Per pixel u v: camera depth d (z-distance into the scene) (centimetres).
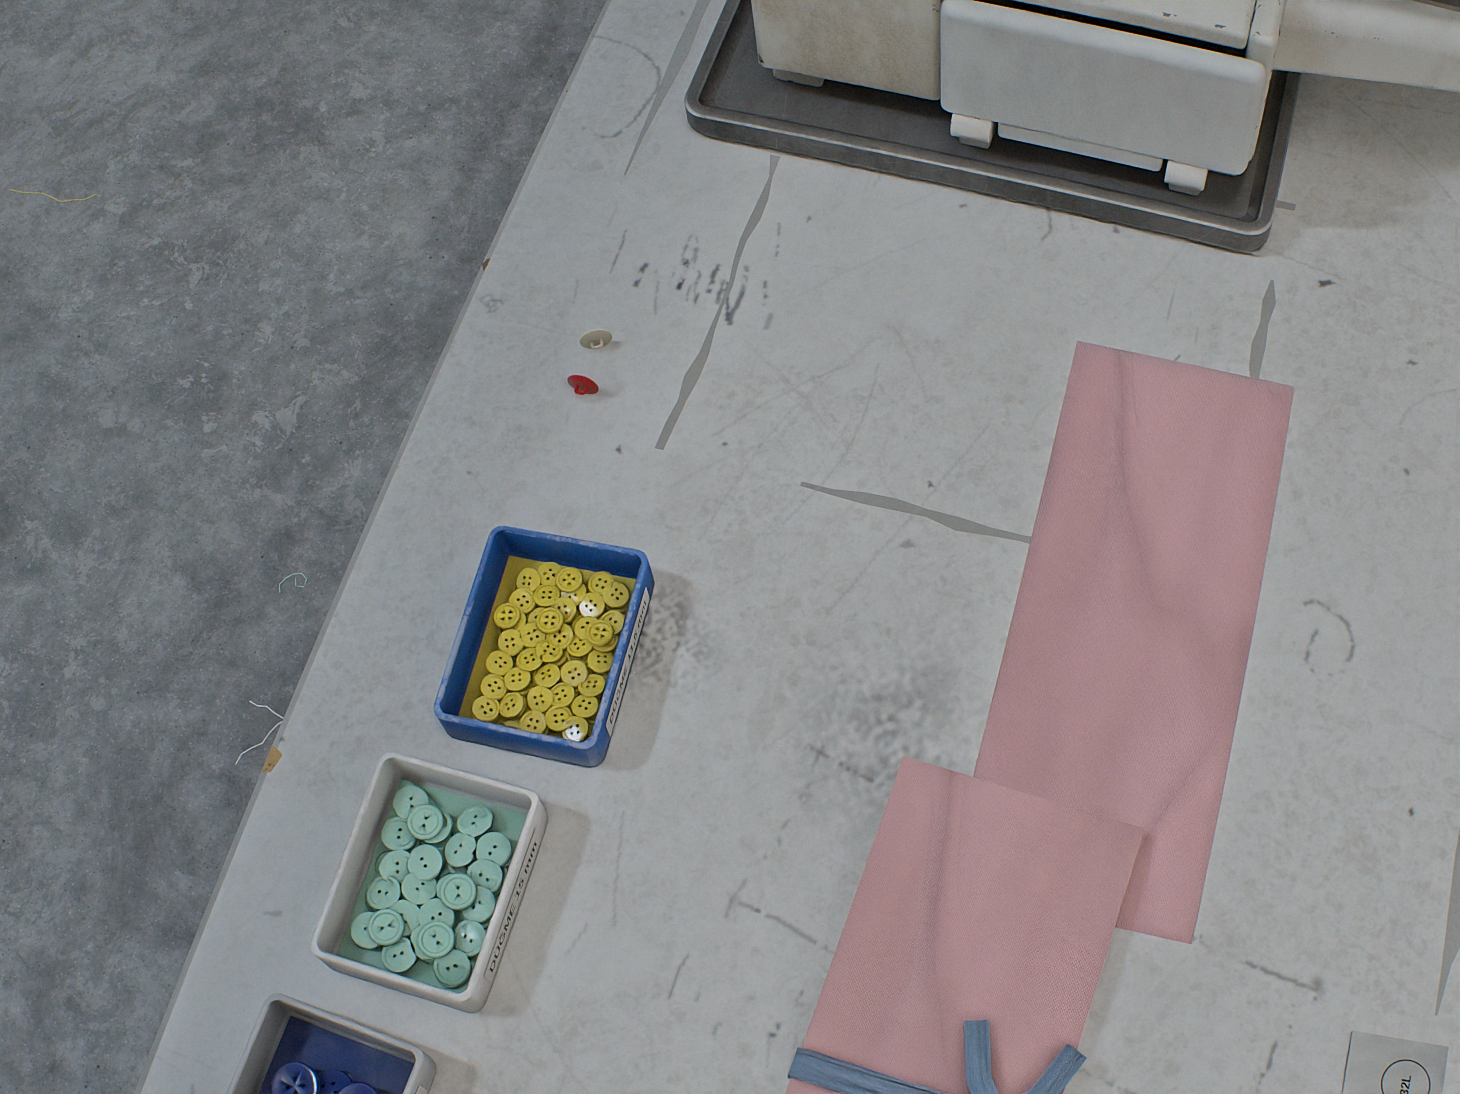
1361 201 87.1
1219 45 83.1
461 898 74.7
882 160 88.5
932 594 80.2
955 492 82.2
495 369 86.7
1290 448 81.8
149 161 191.8
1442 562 78.9
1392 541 79.5
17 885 158.5
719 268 88.1
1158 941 73.1
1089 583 79.7
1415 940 72.1
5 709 165.8
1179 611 78.9
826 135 88.6
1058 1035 70.9
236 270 184.4
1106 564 80.0
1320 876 73.6
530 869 76.0
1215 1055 71.0
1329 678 77.2
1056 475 82.0
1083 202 86.5
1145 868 74.3
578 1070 72.8
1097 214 86.9
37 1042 152.2
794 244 88.3
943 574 80.6
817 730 78.1
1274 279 85.6
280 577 169.3
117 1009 153.1
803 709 78.5
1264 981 72.0
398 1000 74.5
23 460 177.1
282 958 75.6
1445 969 71.5
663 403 85.2
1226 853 74.4
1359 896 73.1
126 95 196.2
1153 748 76.4
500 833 75.9
